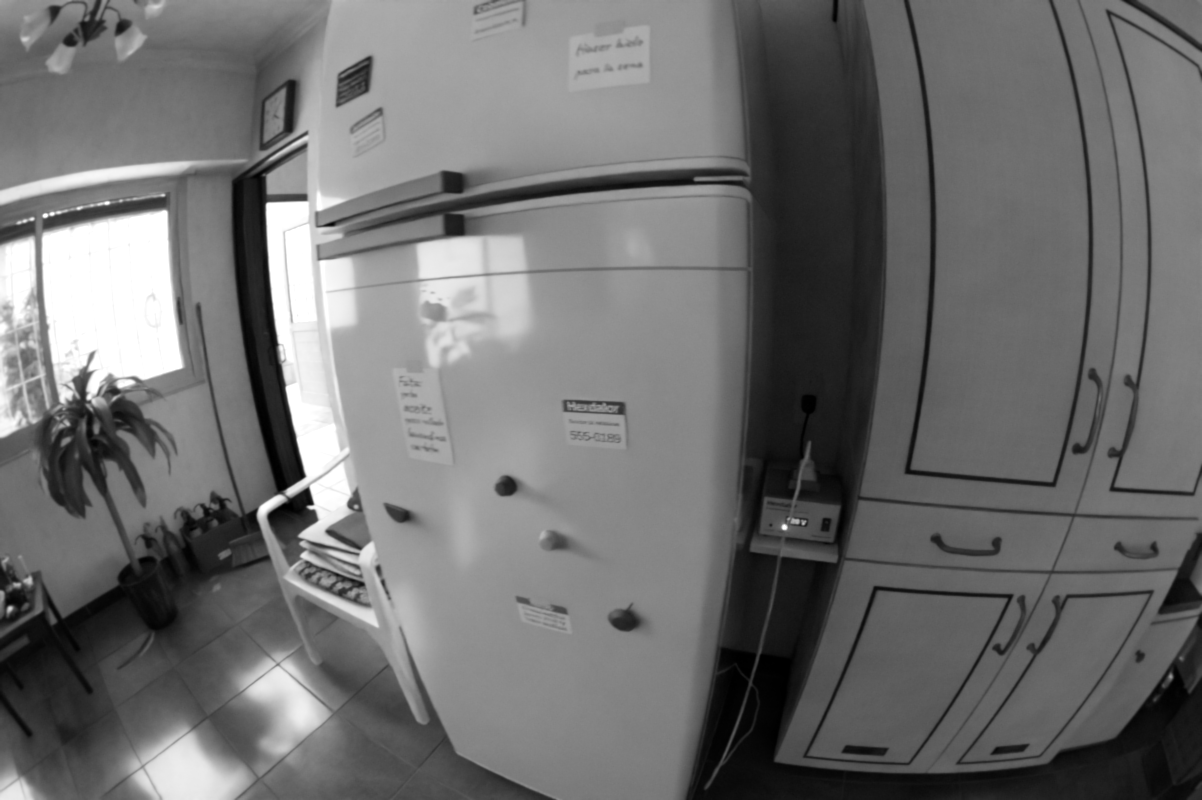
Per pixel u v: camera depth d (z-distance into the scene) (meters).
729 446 0.478
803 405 1.046
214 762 0.795
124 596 1.363
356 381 0.679
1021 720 0.629
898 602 0.705
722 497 0.495
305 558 1.230
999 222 0.478
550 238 0.480
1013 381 0.532
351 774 0.931
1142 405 0.414
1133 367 0.413
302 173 3.051
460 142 0.485
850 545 0.717
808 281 1.001
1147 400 0.406
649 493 0.525
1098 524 0.495
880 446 0.654
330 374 1.744
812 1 0.755
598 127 0.421
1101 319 0.430
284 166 2.870
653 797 0.744
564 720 0.746
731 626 0.792
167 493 1.701
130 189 1.265
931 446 0.618
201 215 1.714
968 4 0.364
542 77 0.424
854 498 0.720
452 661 0.828
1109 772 0.450
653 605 0.573
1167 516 0.403
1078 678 0.545
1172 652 0.423
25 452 0.876
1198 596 0.385
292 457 2.336
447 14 0.435
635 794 0.763
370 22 0.478
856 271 0.896
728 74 0.362
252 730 0.975
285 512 2.383
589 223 0.458
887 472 0.659
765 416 0.883
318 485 2.747
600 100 0.411
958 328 0.554
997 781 0.688
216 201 1.779
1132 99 0.261
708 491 0.495
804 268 0.995
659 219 0.429
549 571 0.627
